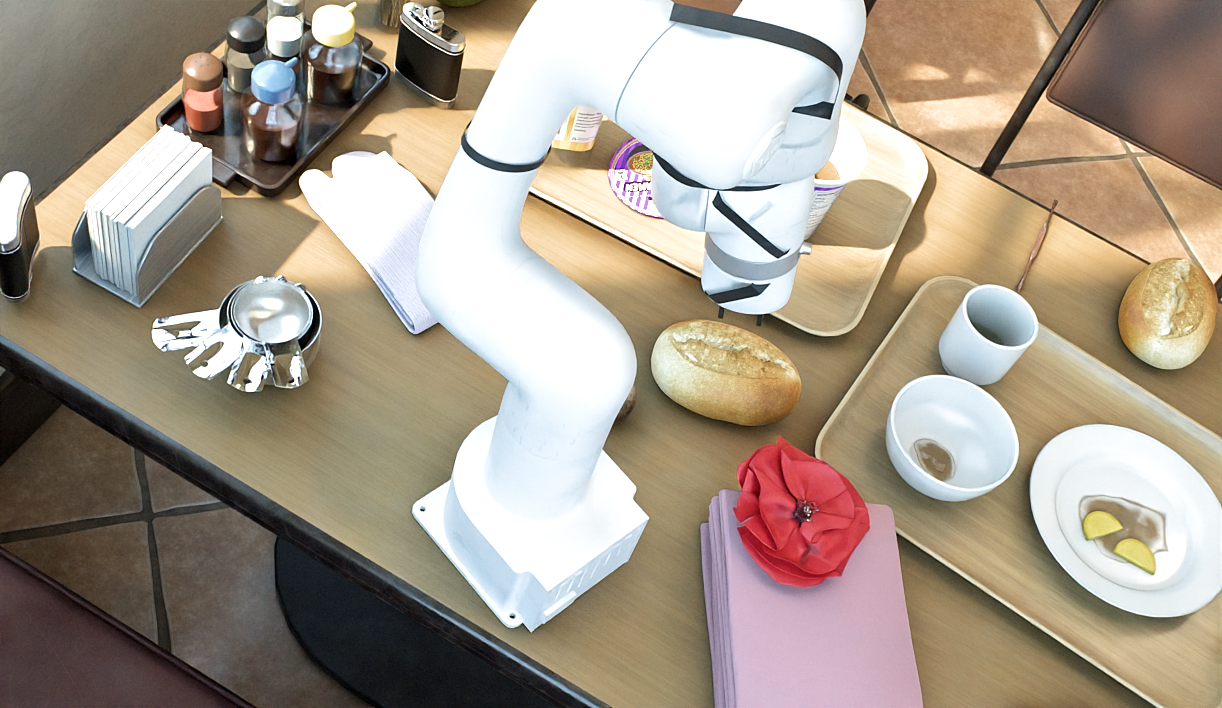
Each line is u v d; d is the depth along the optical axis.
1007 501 1.285
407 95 1.417
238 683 1.785
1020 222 1.494
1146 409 1.375
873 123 1.509
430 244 0.961
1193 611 1.235
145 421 1.159
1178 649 1.235
